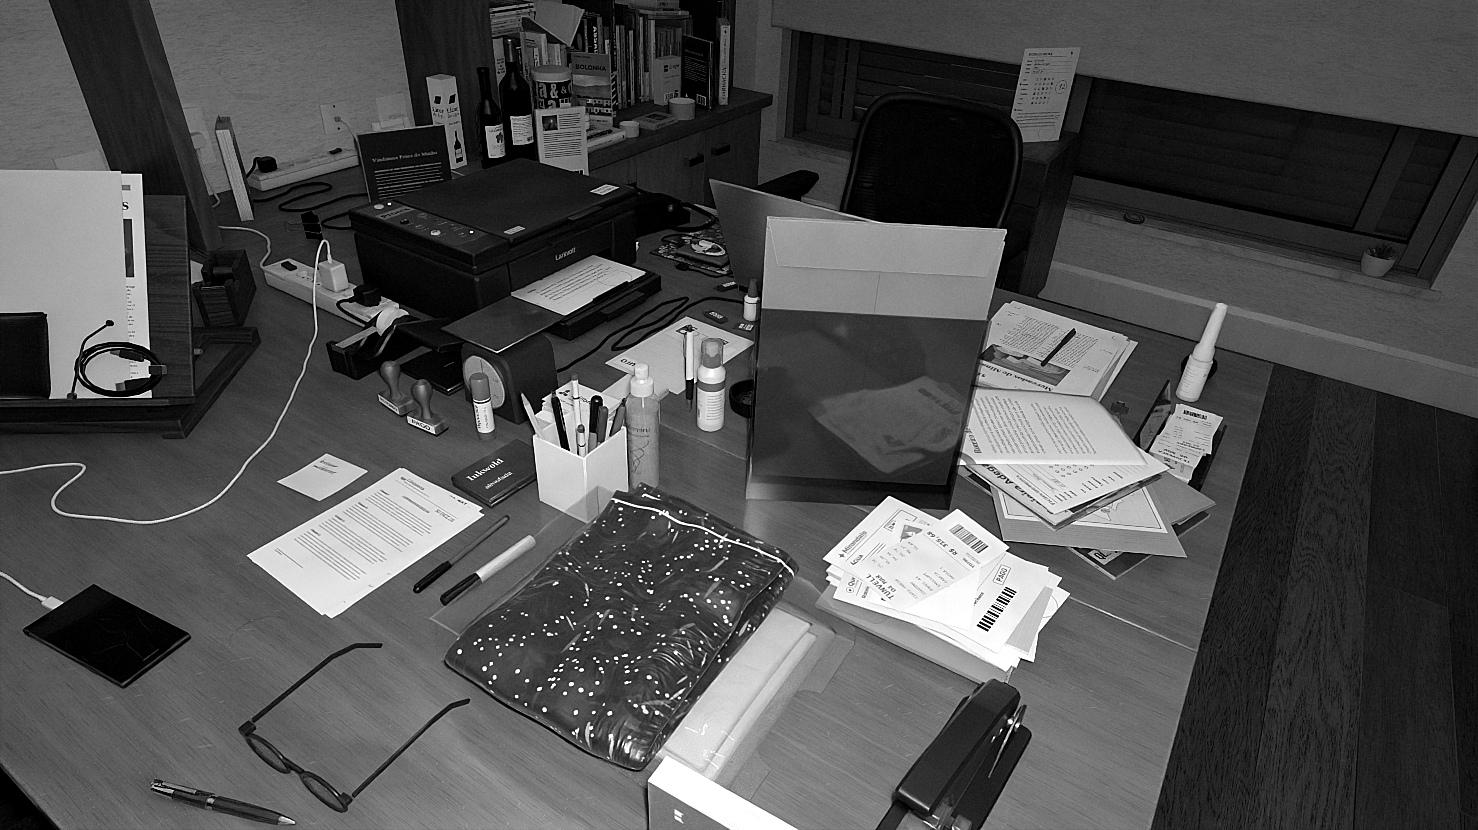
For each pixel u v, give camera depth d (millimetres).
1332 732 1729
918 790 623
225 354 1352
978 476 1158
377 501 1068
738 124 2869
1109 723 840
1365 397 2842
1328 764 1667
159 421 1145
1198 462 1188
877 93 3617
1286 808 1585
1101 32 2853
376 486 1092
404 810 736
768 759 792
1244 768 1652
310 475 1108
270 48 1957
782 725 823
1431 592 2079
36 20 1591
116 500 1054
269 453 1145
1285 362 3000
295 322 1448
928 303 947
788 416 1048
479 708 825
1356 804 1597
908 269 913
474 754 784
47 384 1127
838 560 964
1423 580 2114
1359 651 1912
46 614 889
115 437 1161
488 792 753
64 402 1093
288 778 757
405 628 904
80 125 1702
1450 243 2664
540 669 772
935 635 899
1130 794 777
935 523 1015
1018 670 890
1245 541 2209
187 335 1159
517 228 1424
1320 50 2559
